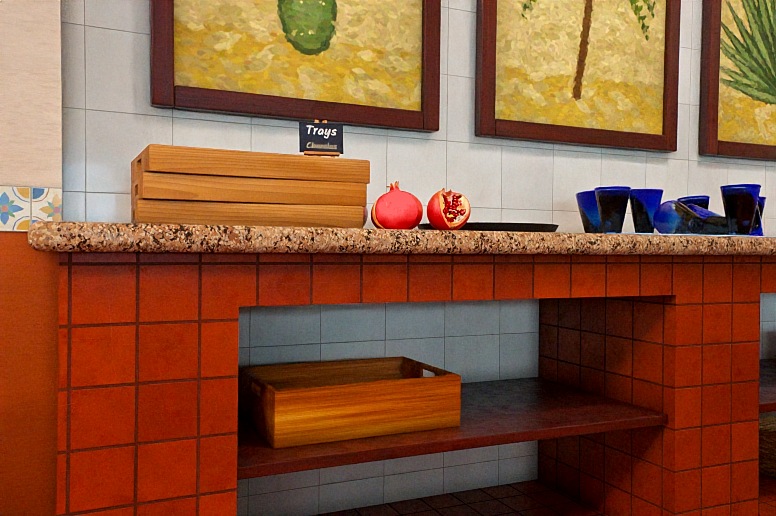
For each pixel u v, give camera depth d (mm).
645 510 1826
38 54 1539
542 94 2204
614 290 1647
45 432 1558
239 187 1346
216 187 1327
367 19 1948
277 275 1302
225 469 1268
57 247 1106
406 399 1545
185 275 1232
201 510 1252
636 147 2349
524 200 2209
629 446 1876
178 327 1228
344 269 1358
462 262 1471
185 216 1312
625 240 1594
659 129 2413
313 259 1331
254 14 1814
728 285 1805
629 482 1877
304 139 1469
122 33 1702
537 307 2238
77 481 1166
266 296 1294
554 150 2255
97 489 1179
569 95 2249
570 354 2096
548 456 2195
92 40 1675
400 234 1355
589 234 1561
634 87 2362
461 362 2122
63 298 1151
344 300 1359
